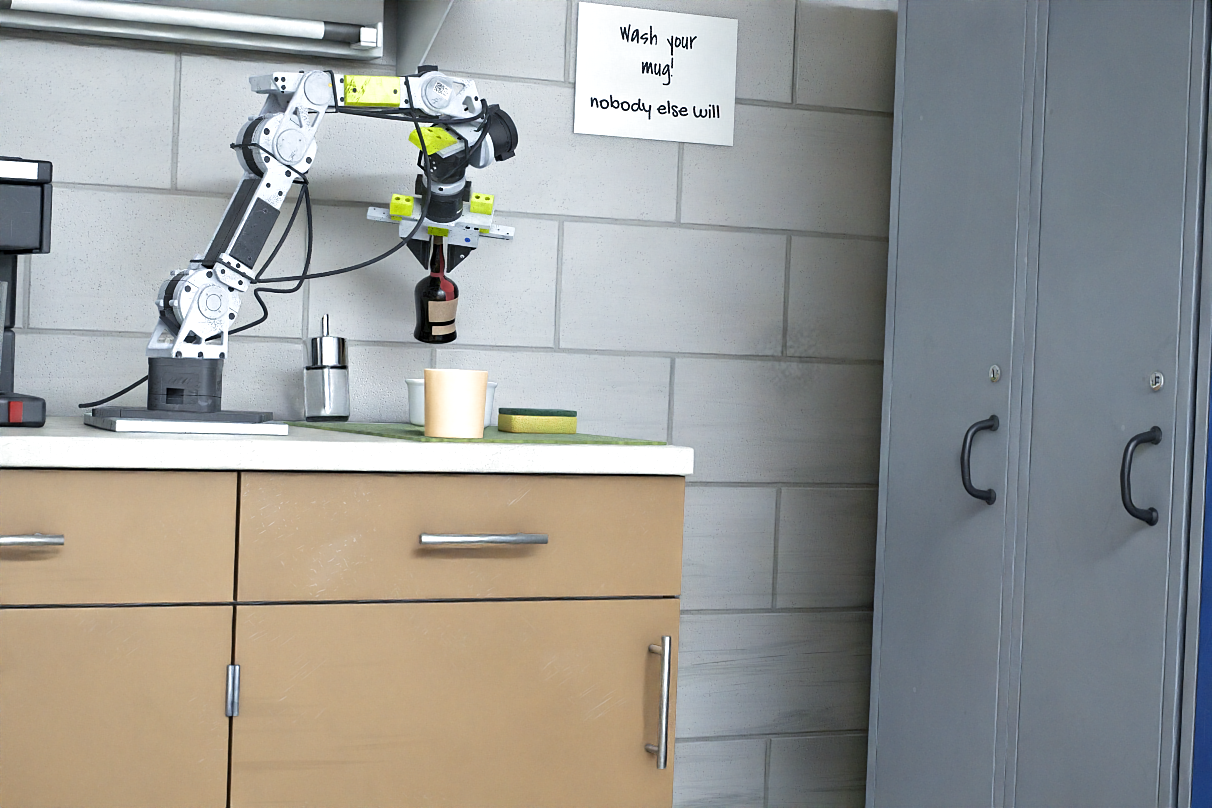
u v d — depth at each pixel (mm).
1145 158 2644
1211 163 2547
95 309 3306
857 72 3859
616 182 3667
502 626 2945
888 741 3072
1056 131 2788
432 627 2902
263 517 2799
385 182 3494
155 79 3331
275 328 3426
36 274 3266
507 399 3598
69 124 3279
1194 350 2572
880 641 3096
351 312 3478
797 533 3841
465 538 2870
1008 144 2872
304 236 3441
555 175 3620
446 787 2919
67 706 2701
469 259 3560
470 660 2927
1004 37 2884
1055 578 2771
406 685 2890
